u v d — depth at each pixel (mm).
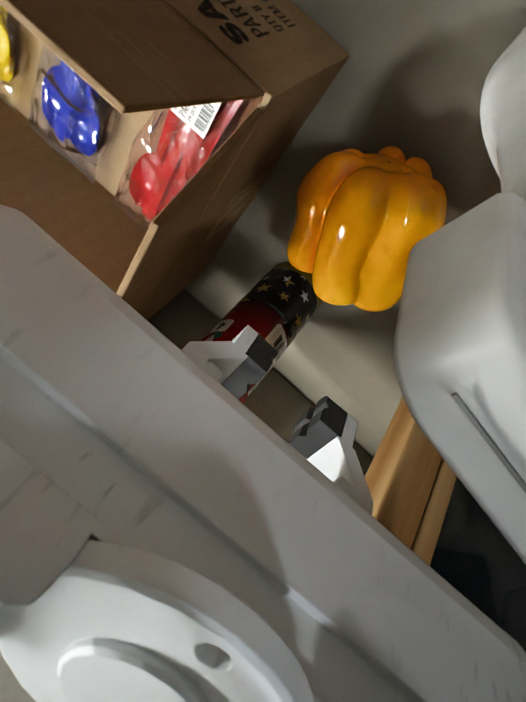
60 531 88
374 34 299
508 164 166
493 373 78
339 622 114
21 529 85
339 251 288
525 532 89
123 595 84
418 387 87
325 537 127
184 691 88
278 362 494
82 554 88
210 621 81
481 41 277
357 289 306
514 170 162
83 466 102
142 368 124
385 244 284
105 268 424
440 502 252
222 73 224
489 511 91
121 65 165
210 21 250
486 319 79
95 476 102
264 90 244
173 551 102
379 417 471
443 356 84
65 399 106
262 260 433
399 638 121
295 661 88
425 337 88
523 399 76
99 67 154
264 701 85
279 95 251
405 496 243
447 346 84
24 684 109
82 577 85
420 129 316
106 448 108
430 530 240
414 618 128
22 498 88
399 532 231
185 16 242
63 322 118
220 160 218
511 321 76
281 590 113
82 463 102
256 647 82
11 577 80
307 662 105
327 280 303
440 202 283
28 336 110
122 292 210
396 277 299
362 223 277
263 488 124
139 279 224
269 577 112
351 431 180
